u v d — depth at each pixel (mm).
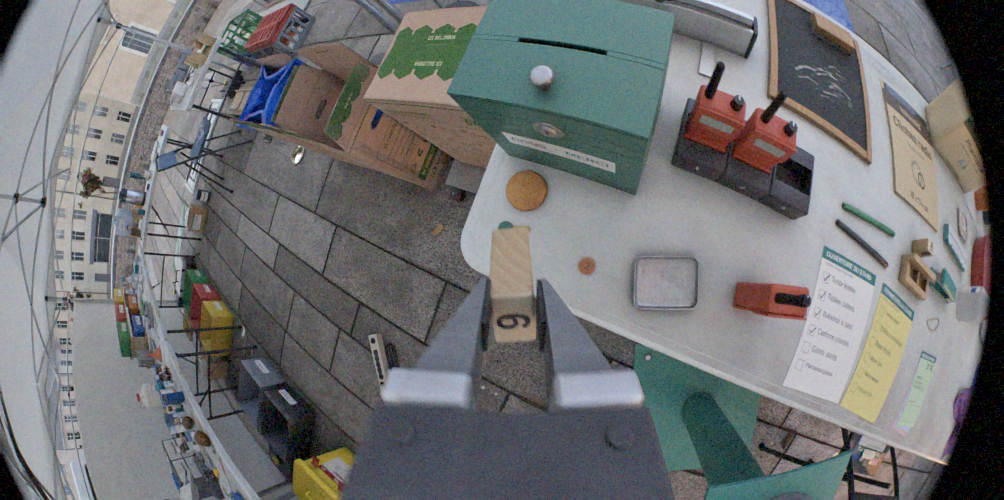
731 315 337
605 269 415
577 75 248
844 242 252
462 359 100
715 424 660
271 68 1082
